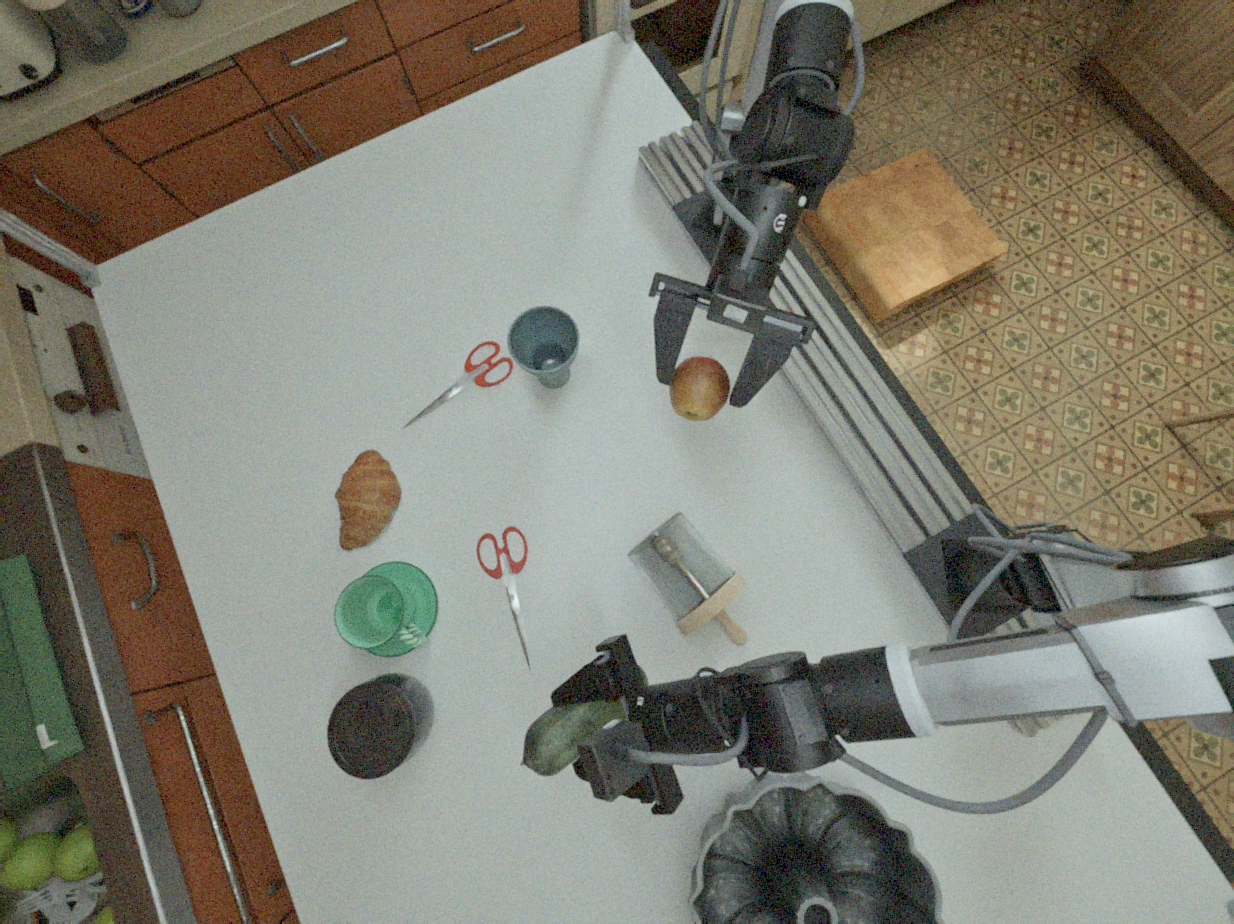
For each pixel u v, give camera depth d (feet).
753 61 1.915
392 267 2.754
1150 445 5.308
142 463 3.399
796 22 1.294
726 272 1.479
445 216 2.816
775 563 2.347
